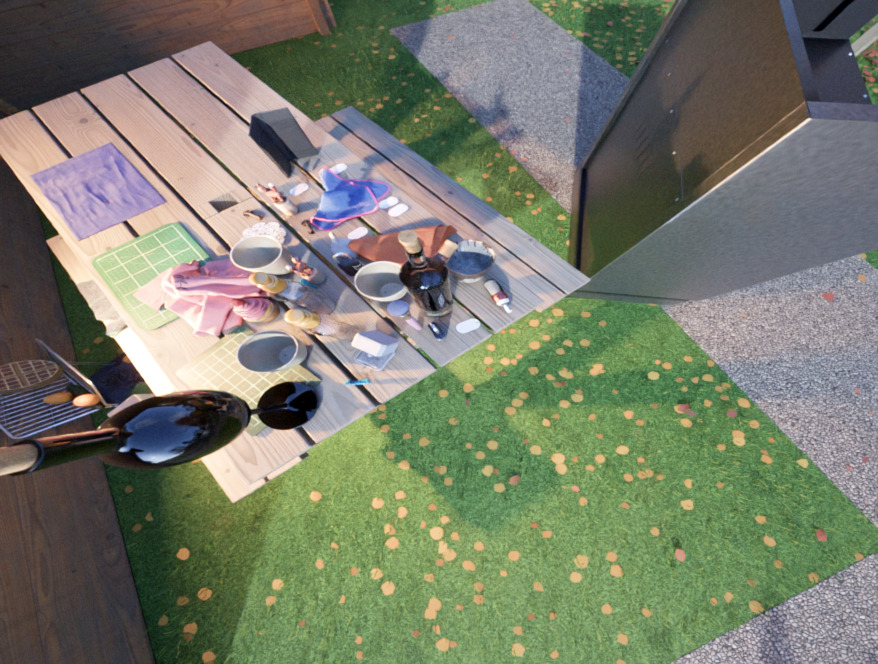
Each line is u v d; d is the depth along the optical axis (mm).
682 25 745
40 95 1688
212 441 260
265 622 944
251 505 1050
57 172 603
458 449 1092
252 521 1034
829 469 1043
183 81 684
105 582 927
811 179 472
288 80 1750
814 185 484
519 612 937
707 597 939
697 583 948
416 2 1964
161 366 470
